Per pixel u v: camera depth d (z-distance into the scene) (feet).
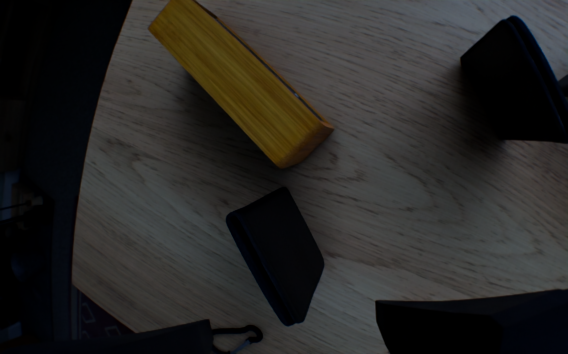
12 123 3.914
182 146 0.945
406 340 0.301
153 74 0.939
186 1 0.643
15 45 4.019
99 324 4.518
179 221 0.983
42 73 4.196
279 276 0.577
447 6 0.707
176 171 0.961
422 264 0.820
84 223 1.103
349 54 0.794
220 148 0.915
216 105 0.901
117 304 1.118
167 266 1.021
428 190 0.792
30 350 0.173
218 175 0.928
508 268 0.757
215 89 0.654
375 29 0.767
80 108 4.014
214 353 1.030
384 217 0.830
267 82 0.625
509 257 0.754
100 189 1.055
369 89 0.795
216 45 0.640
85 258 1.131
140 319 1.096
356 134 0.819
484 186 0.752
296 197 0.880
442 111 0.756
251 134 0.648
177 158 0.955
